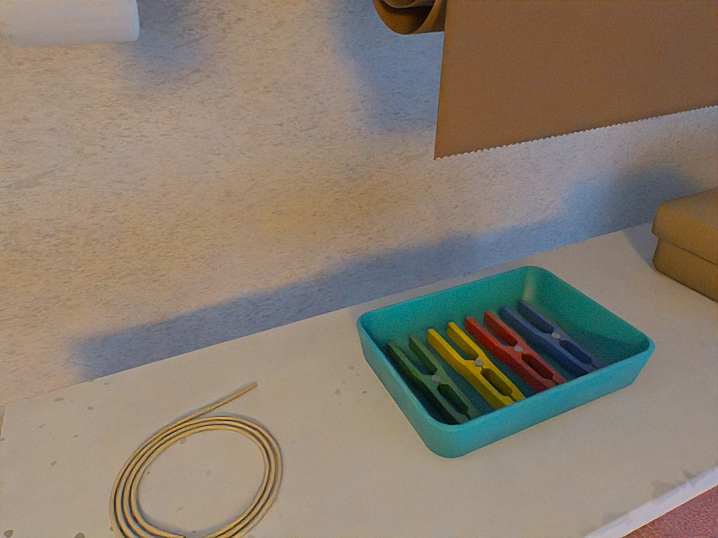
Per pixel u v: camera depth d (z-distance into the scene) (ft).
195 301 1.496
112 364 1.478
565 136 1.809
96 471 0.831
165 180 1.303
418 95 1.493
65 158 1.188
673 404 0.927
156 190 1.305
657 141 2.025
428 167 1.624
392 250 1.718
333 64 1.347
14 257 1.240
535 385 0.935
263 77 1.288
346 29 1.320
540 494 0.778
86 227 1.276
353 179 1.530
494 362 1.014
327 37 1.310
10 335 1.321
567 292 1.084
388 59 1.405
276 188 1.440
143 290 1.414
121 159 1.238
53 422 0.921
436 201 1.701
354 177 1.528
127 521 0.756
